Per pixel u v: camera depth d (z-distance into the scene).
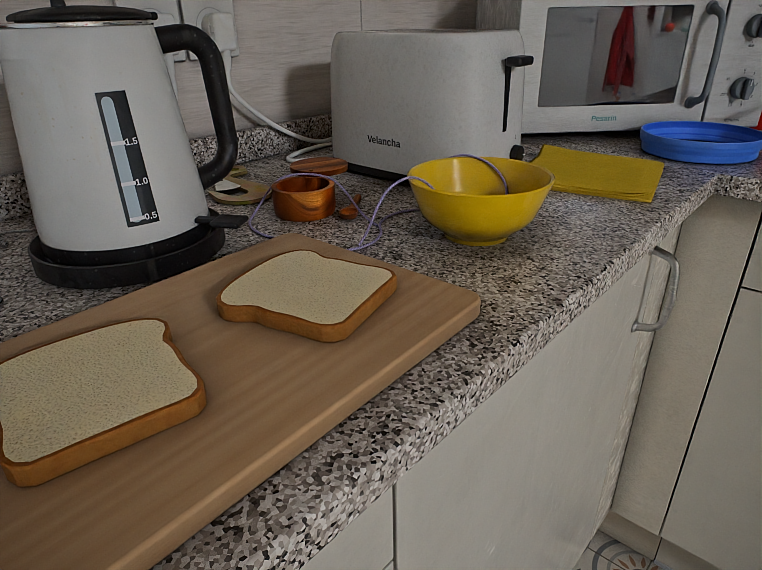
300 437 0.284
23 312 0.437
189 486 0.251
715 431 0.931
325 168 0.664
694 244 0.847
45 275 0.477
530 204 0.497
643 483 1.067
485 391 0.363
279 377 0.325
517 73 0.683
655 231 0.580
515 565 0.705
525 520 0.677
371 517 0.378
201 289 0.432
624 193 0.664
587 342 0.651
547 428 0.631
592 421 0.790
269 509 0.258
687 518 1.028
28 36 0.405
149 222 0.472
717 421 0.922
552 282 0.466
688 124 0.932
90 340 0.342
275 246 0.509
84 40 0.411
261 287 0.404
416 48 0.645
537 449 0.626
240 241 0.565
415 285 0.431
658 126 0.932
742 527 0.959
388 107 0.701
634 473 1.073
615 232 0.566
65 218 0.455
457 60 0.622
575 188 0.688
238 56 0.823
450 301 0.406
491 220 0.496
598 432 0.842
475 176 0.606
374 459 0.286
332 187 0.621
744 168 0.778
